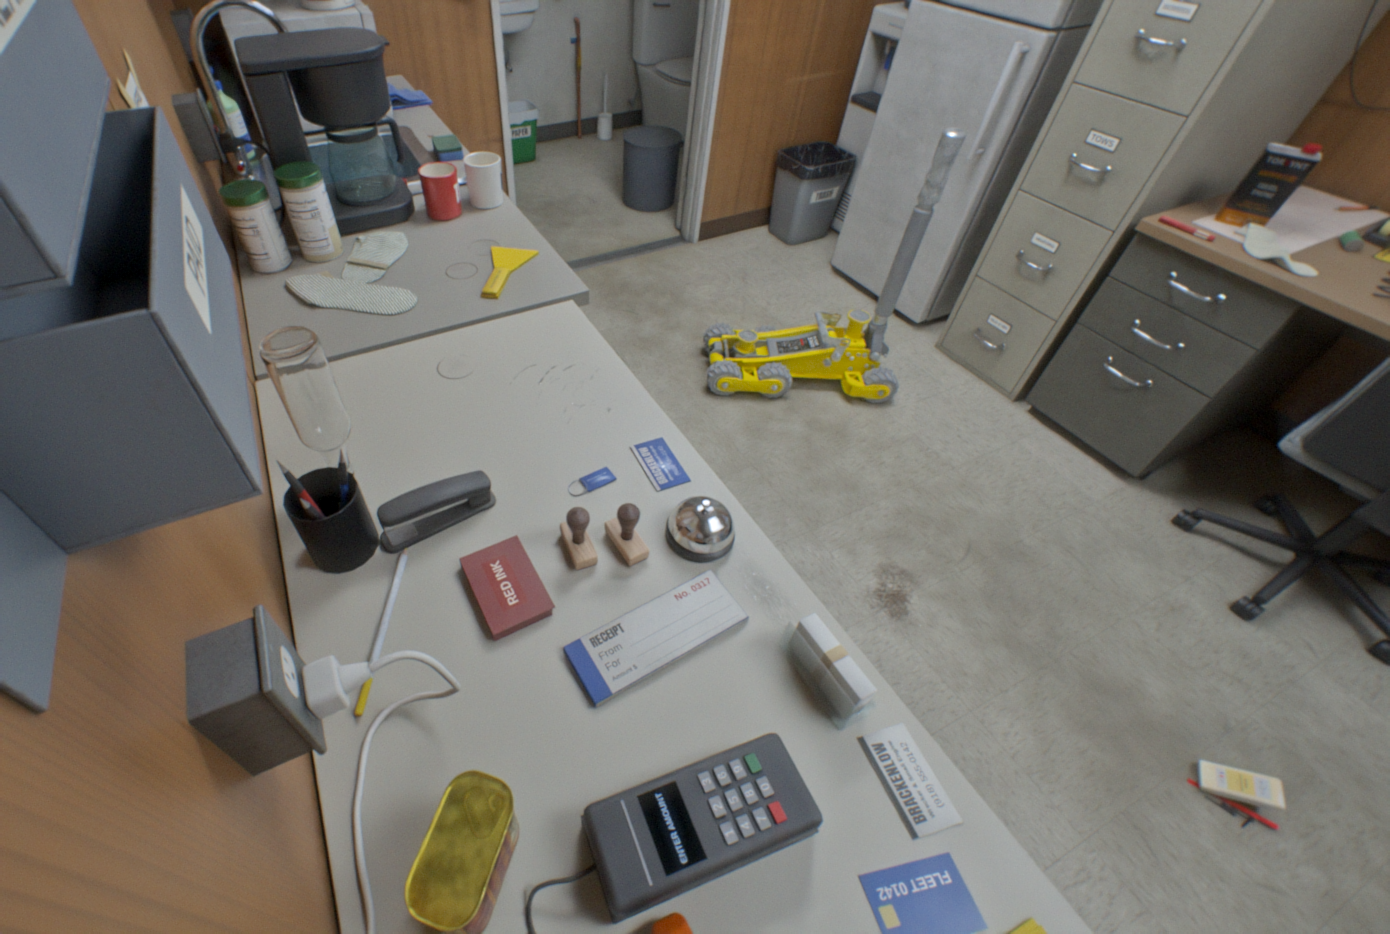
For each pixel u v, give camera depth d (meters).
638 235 3.229
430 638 0.672
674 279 2.930
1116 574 1.809
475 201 1.400
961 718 1.522
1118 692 1.568
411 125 1.777
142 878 0.272
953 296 2.597
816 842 0.541
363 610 0.695
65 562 0.287
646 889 0.476
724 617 0.680
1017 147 2.150
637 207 3.411
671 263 3.032
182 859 0.309
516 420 0.911
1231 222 1.722
